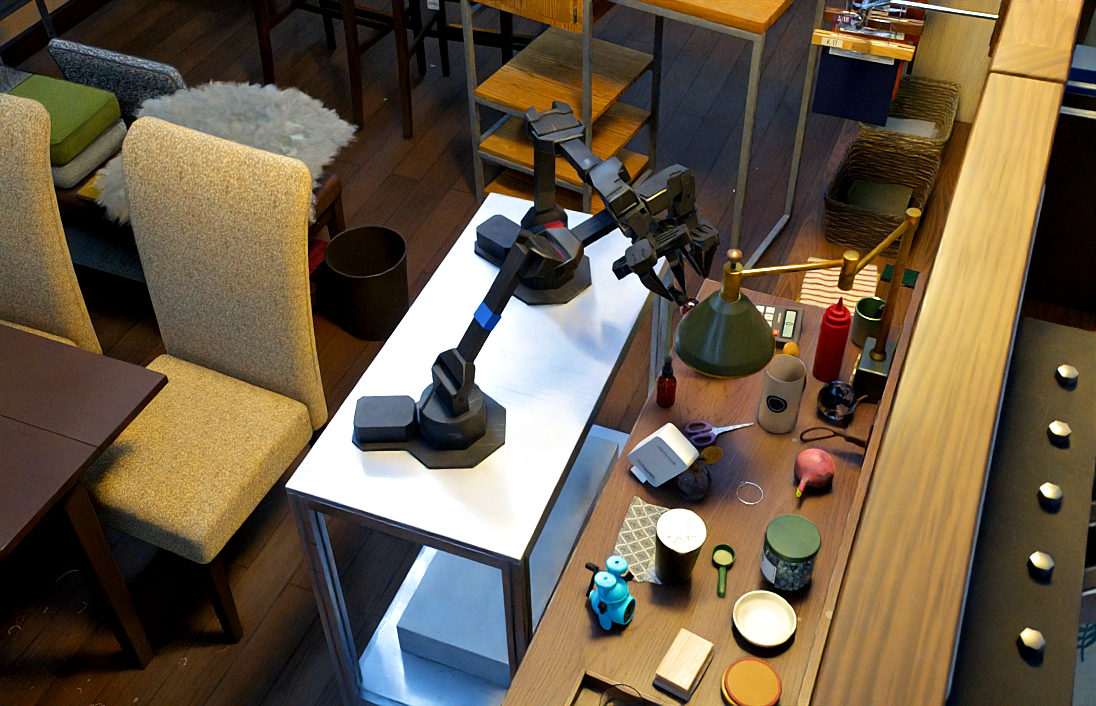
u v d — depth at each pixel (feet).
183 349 9.751
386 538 10.353
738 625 6.384
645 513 6.986
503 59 13.776
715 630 6.421
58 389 8.312
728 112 15.171
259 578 10.084
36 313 9.982
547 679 6.225
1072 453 3.133
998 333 2.391
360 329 12.068
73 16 16.928
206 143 8.662
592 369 7.803
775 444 7.377
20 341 8.676
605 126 13.499
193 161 8.651
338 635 8.192
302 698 9.268
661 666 6.151
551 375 7.769
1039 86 3.044
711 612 6.502
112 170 10.807
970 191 2.734
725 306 6.348
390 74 15.993
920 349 2.361
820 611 6.500
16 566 10.123
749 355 6.400
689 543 6.323
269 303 8.894
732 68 15.941
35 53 16.450
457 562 9.157
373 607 9.846
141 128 8.831
